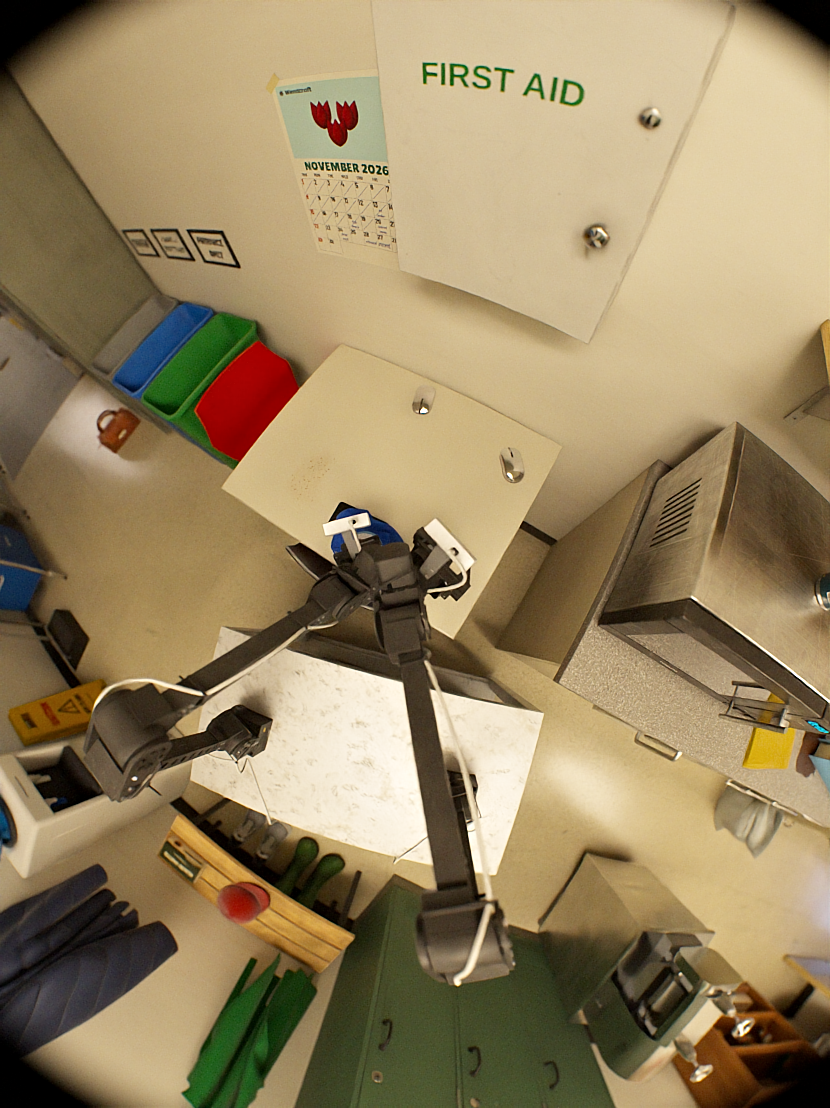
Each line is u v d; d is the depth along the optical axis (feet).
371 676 2.652
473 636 5.116
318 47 0.726
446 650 5.082
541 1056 1.467
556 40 0.383
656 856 4.080
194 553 5.557
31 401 7.017
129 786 0.926
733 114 0.451
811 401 1.212
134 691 1.034
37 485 6.181
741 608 1.277
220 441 3.663
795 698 1.161
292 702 2.616
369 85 0.924
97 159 1.626
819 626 1.223
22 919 1.038
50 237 2.128
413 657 1.486
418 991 2.160
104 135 1.323
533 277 1.353
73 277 2.775
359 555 2.103
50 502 6.022
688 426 2.036
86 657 5.153
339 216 1.916
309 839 4.346
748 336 1.243
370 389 3.301
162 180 1.895
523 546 5.402
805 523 1.355
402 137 0.921
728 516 1.380
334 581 2.032
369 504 3.015
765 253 0.848
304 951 2.784
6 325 8.898
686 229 1.008
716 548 1.346
